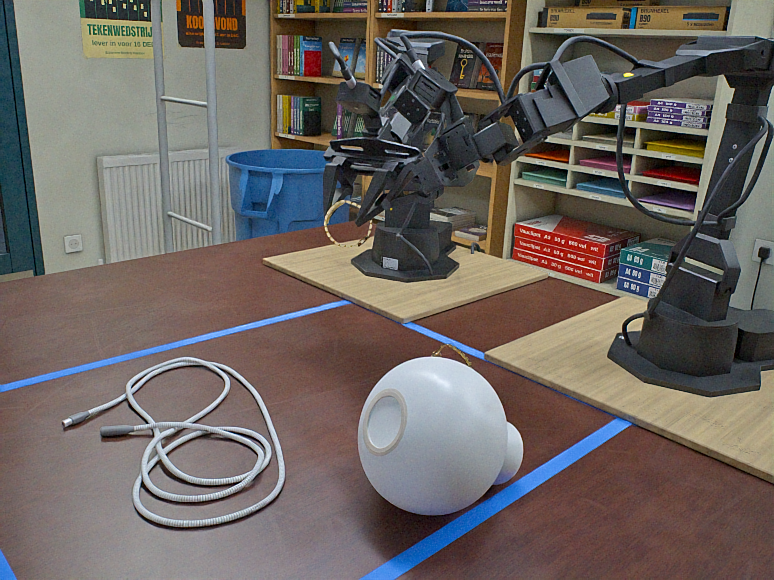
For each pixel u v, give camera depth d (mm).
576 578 602
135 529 639
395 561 613
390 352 1036
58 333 1051
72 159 3407
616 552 635
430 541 640
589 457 785
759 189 2560
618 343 1049
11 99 3150
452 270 1369
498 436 629
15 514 650
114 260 3592
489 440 619
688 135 2697
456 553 626
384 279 1322
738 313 1063
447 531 654
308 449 778
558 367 981
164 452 751
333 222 3241
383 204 885
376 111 890
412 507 632
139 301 1193
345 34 3966
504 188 3087
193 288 1267
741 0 2182
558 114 769
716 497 721
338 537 640
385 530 653
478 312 1209
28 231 3352
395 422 632
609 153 2897
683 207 2457
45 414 825
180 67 3671
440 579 594
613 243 2737
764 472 751
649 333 986
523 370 972
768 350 1005
